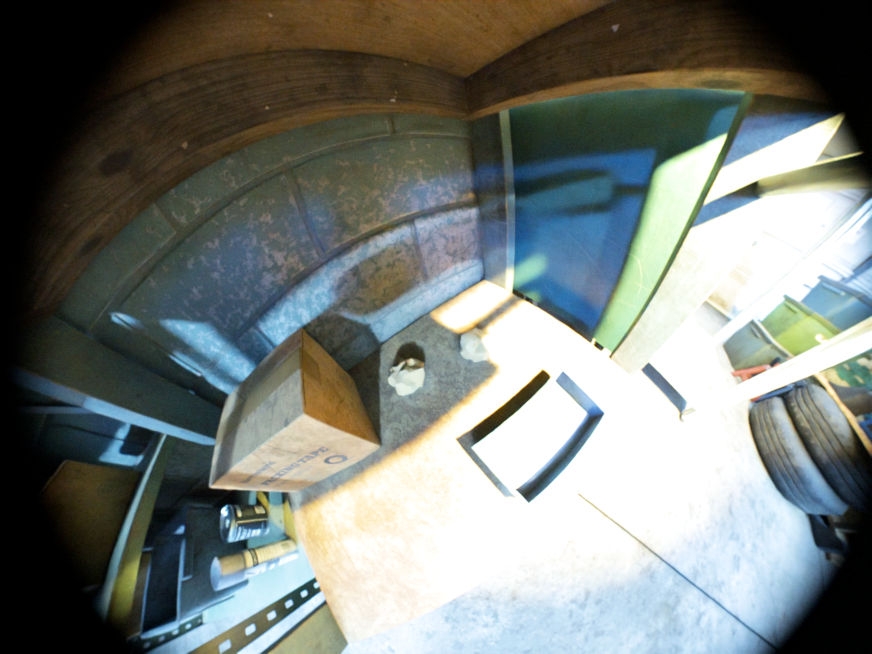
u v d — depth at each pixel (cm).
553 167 22.0
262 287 17.0
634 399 40.4
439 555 12.7
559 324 41.0
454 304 50.3
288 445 12.2
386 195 24.5
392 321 44.7
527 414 28.4
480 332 38.0
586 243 30.1
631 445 30.5
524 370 34.6
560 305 49.4
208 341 10.3
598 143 10.7
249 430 10.1
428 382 35.9
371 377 38.0
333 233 22.7
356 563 9.8
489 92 8.9
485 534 15.0
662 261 15.1
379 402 33.8
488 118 15.3
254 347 19.5
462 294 52.8
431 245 39.1
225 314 12.3
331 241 23.4
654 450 24.7
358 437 20.8
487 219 39.3
